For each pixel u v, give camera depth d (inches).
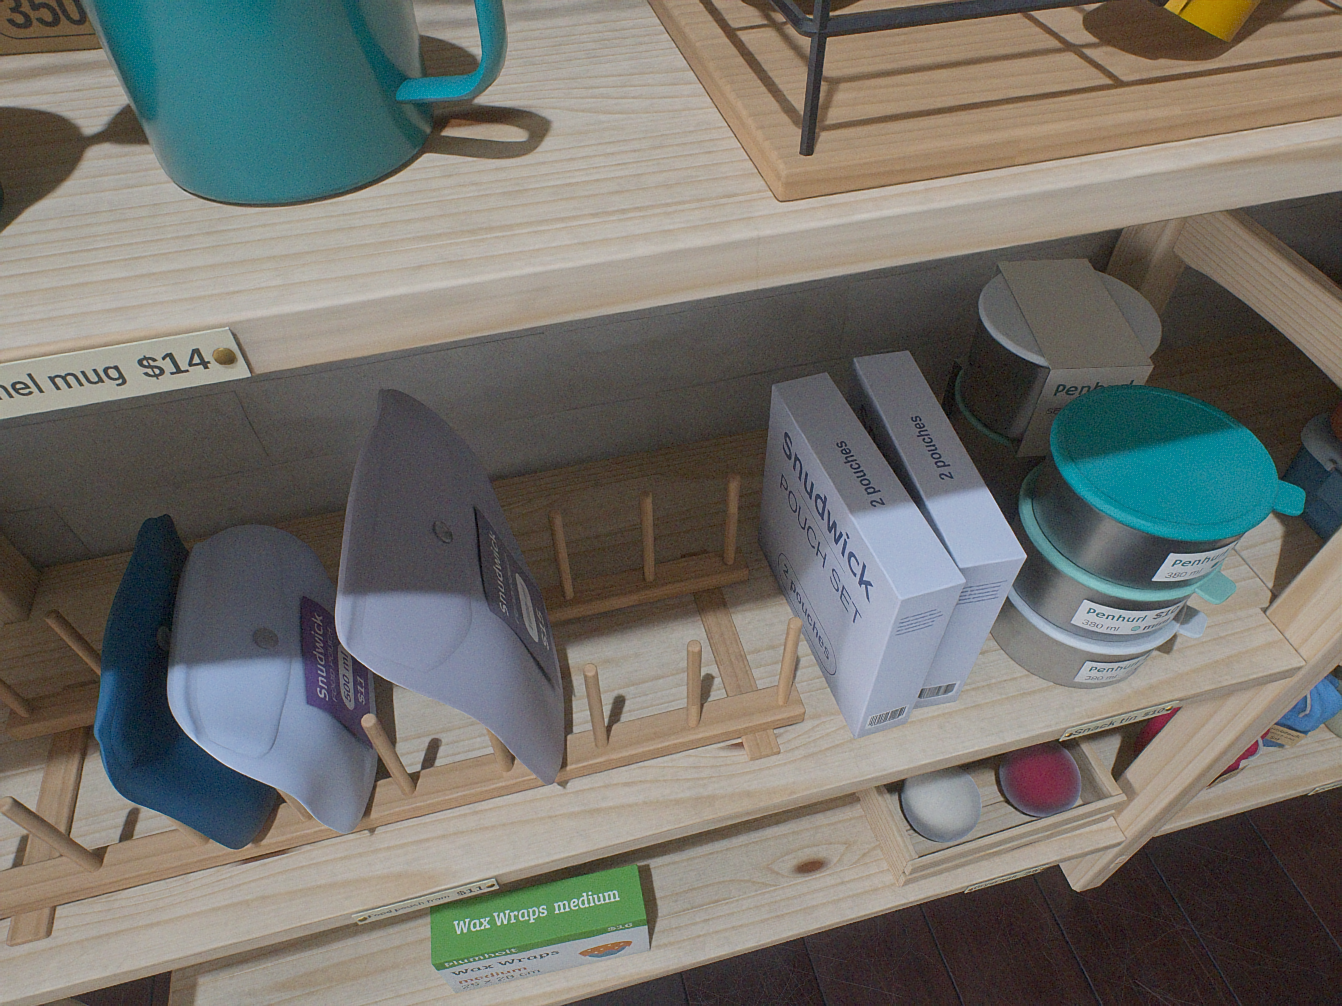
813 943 34.70
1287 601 22.48
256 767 15.72
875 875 30.65
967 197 9.07
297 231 8.90
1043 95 9.68
